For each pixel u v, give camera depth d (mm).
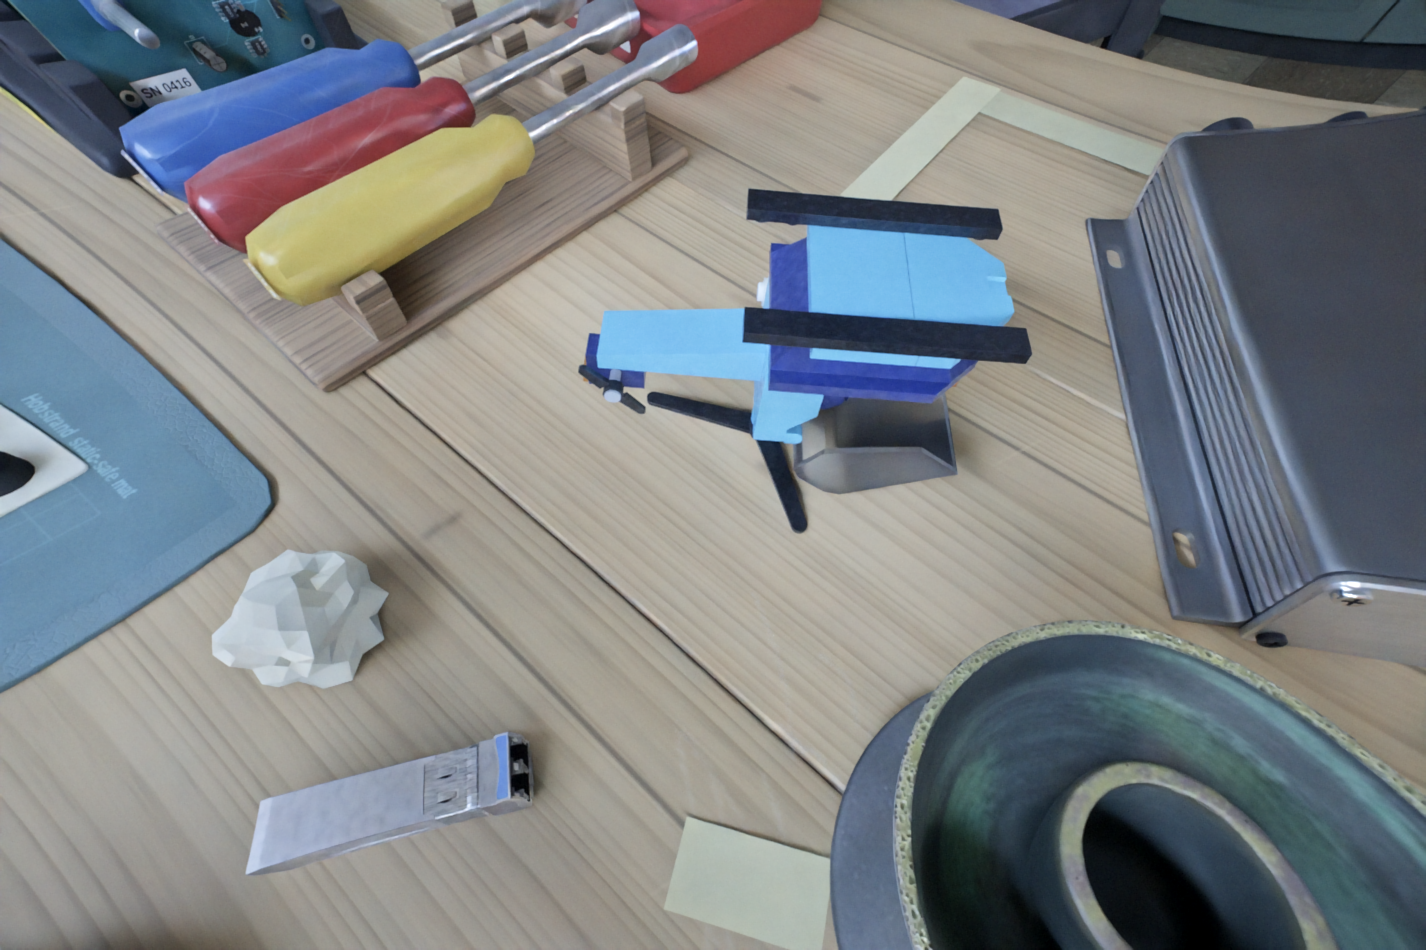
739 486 223
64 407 244
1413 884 128
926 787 136
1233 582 197
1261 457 191
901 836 122
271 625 179
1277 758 137
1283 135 249
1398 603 168
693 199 300
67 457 232
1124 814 137
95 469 231
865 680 190
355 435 238
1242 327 207
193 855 174
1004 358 166
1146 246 264
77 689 197
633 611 202
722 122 329
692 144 320
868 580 205
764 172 308
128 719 192
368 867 171
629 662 194
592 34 304
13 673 198
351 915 166
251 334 264
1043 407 236
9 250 284
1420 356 198
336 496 226
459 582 208
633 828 173
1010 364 247
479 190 253
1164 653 140
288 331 253
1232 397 205
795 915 162
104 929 169
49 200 303
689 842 170
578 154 305
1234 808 122
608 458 230
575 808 175
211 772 183
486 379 250
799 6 351
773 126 326
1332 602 172
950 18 369
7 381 250
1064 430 231
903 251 184
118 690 196
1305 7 1814
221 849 174
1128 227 276
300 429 240
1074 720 152
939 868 137
